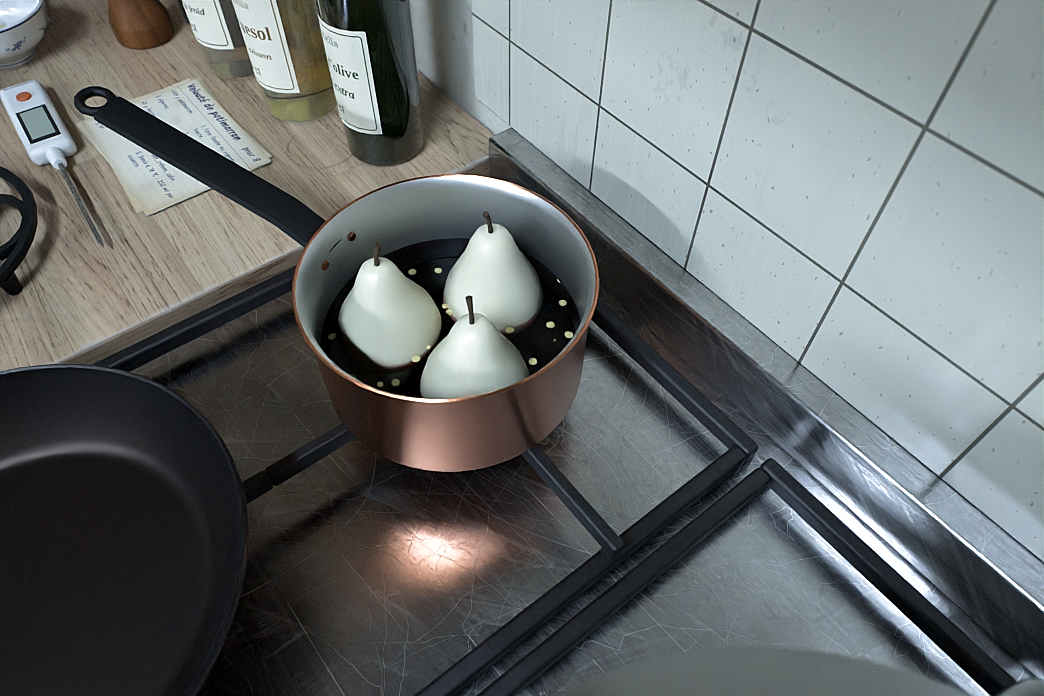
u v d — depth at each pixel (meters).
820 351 0.438
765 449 0.479
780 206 0.408
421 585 0.422
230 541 0.361
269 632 0.405
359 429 0.408
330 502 0.452
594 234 0.533
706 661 0.192
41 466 0.411
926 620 0.390
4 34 0.643
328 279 0.437
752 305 0.467
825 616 0.414
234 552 0.353
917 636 0.408
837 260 0.394
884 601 0.420
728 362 0.479
